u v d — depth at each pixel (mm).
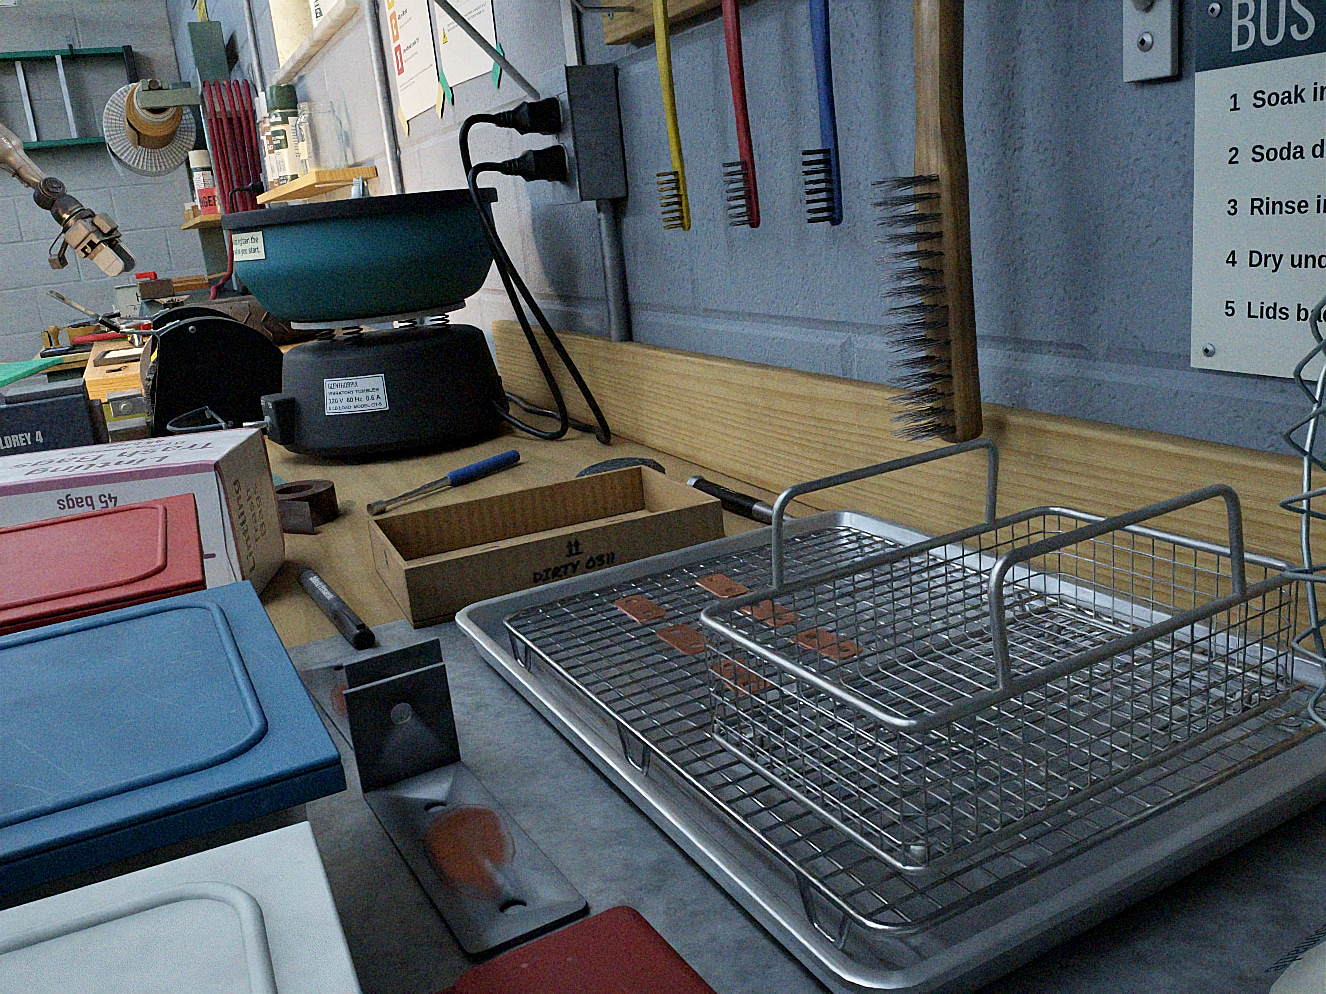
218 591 370
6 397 967
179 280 4016
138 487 621
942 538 422
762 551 591
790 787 341
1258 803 317
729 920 330
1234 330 445
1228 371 460
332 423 1008
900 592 519
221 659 309
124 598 378
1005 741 410
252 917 187
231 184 3048
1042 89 516
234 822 238
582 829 386
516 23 1109
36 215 4971
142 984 174
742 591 531
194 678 298
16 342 5033
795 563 623
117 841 227
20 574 415
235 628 333
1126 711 422
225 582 640
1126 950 299
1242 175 427
